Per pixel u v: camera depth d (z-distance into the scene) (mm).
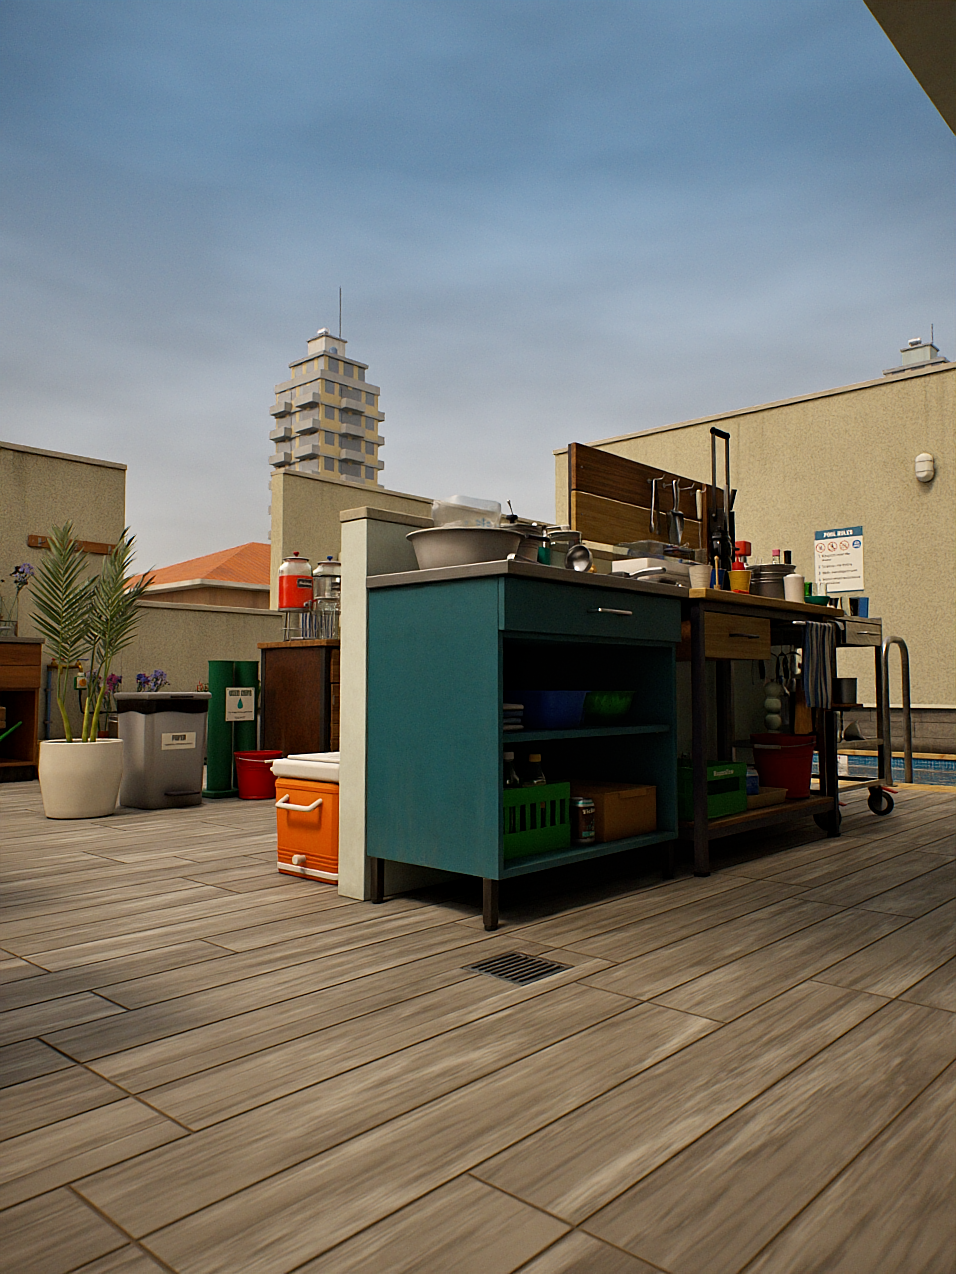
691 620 2616
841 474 7818
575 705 2315
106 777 3732
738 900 2284
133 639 6160
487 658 2038
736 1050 1348
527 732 2129
